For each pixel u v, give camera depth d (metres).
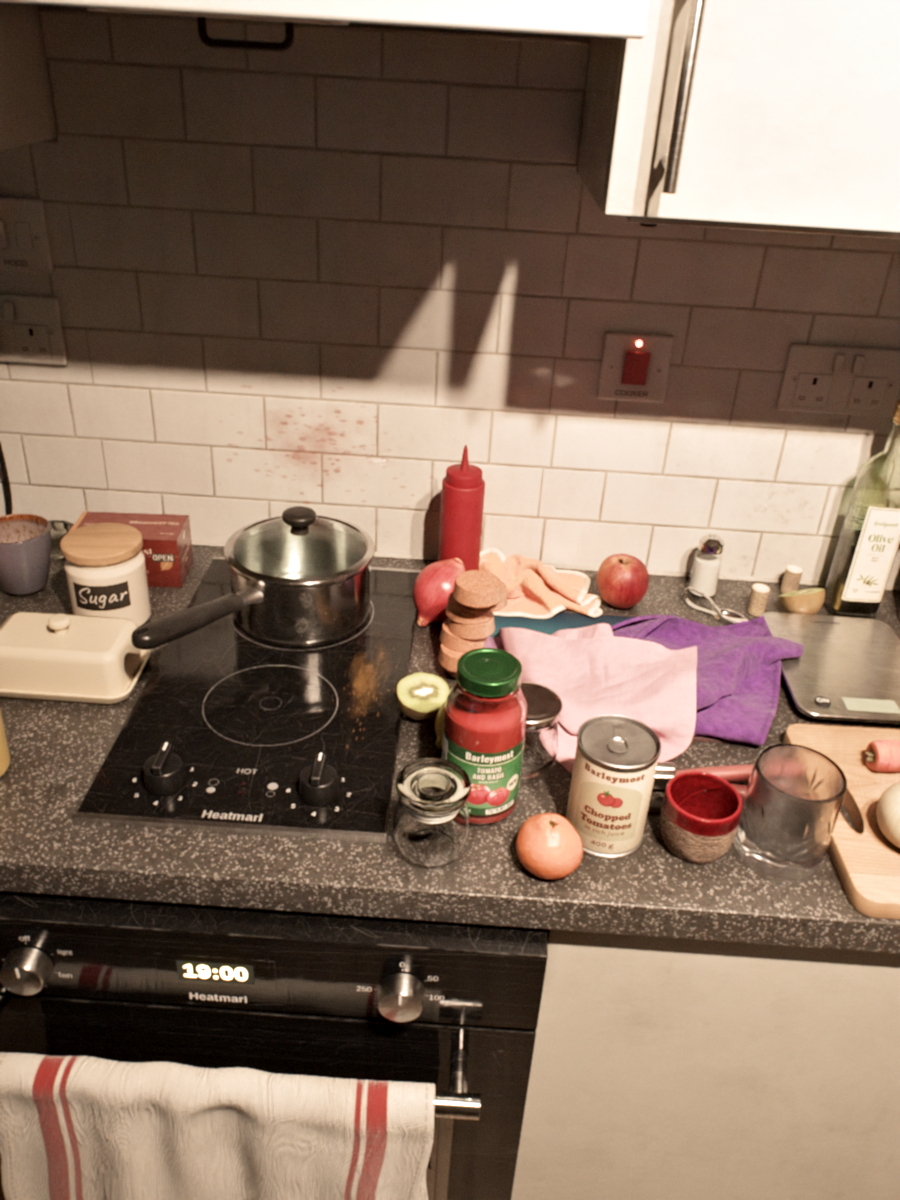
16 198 1.142
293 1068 0.943
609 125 0.823
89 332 1.228
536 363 1.223
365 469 1.306
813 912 0.845
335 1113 0.862
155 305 1.207
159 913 0.865
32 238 1.163
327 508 1.338
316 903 0.857
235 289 1.192
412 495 1.323
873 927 0.841
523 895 0.845
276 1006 0.897
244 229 1.156
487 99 1.075
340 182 1.125
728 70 0.769
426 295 1.186
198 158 1.119
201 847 0.874
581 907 0.845
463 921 0.860
